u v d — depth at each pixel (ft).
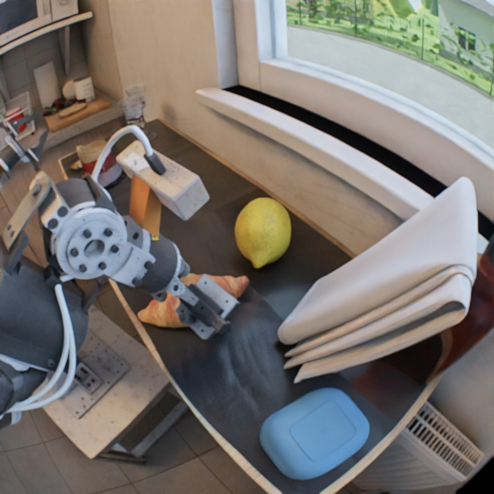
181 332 1.125
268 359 1.013
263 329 1.109
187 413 3.413
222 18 1.395
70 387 2.210
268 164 1.644
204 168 1.939
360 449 0.671
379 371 0.897
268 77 1.483
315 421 0.690
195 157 2.049
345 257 1.326
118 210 1.699
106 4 2.484
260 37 1.385
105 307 4.786
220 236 1.492
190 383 0.961
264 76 1.504
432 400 1.086
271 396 0.901
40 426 2.986
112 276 0.687
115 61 3.009
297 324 0.918
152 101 2.629
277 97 1.511
